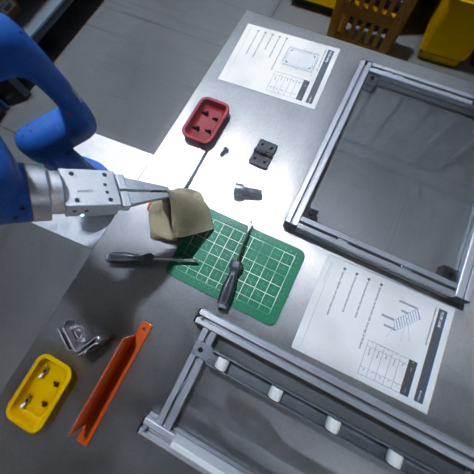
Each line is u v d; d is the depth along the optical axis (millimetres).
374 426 480
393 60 689
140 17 1910
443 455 465
